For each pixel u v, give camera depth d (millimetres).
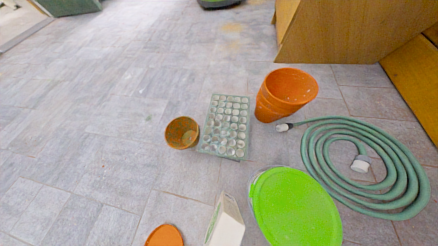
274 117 379
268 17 856
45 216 419
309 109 483
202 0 972
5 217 435
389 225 305
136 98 639
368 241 297
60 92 749
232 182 395
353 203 334
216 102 450
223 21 912
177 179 421
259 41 737
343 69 555
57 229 396
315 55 553
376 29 426
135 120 570
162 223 367
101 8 1351
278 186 249
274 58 648
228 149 377
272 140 444
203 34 859
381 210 320
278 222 222
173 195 400
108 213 399
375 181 350
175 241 339
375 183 348
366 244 295
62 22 1379
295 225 218
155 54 815
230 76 627
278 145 432
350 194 343
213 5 958
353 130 413
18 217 429
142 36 965
